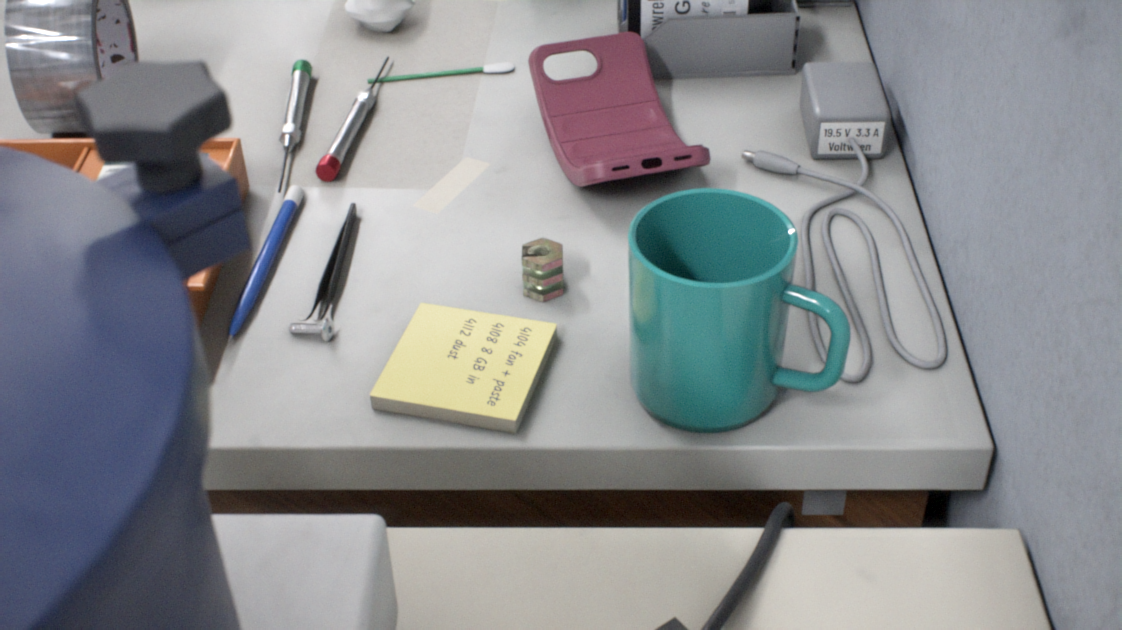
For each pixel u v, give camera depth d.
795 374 0.658
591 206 0.820
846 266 0.769
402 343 0.712
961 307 0.734
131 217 0.364
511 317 0.727
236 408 0.690
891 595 0.590
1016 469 0.637
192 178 0.375
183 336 0.325
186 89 0.363
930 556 0.606
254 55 0.974
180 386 0.312
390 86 0.936
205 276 0.720
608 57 0.887
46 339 0.318
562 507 0.719
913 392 0.688
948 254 0.761
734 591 0.581
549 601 0.592
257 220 0.817
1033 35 0.610
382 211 0.821
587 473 0.674
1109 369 0.520
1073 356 0.559
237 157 0.816
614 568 0.605
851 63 0.877
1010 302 0.646
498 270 0.774
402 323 0.739
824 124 0.835
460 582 0.601
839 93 0.849
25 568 0.269
